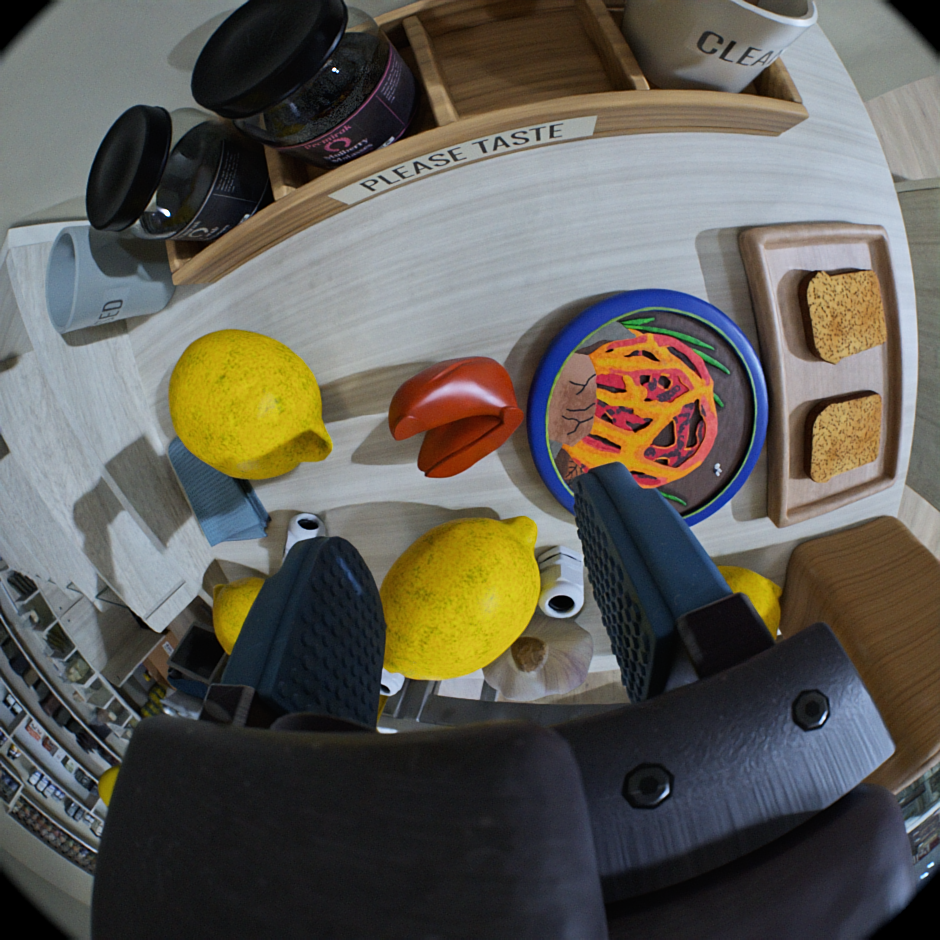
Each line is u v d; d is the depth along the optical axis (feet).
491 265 0.547
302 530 0.736
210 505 0.822
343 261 0.581
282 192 0.444
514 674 0.675
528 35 0.345
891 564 0.424
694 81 0.283
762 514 0.607
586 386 0.553
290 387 0.535
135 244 0.485
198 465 0.779
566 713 1.049
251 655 0.184
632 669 0.190
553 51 0.354
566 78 0.374
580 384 0.553
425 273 0.569
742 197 0.412
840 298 0.384
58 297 0.437
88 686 5.256
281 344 0.566
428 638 0.516
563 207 0.490
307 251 0.582
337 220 0.553
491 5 0.291
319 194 0.442
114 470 0.681
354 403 0.680
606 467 0.253
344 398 0.680
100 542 1.152
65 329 0.423
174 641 7.629
